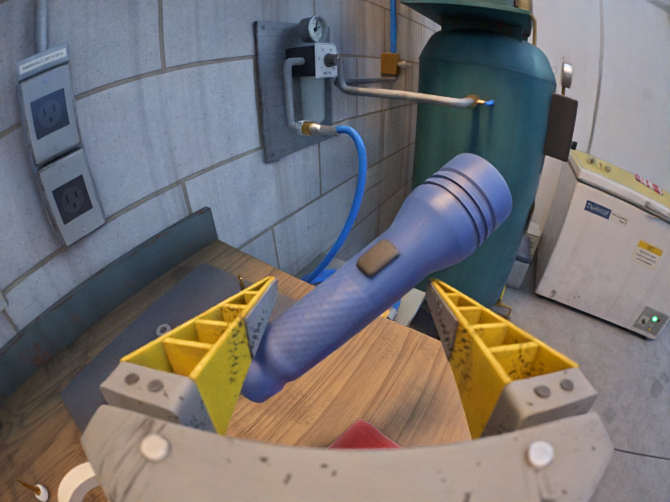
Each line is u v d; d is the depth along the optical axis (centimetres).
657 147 103.5
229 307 11.0
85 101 27.0
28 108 16.8
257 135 58.9
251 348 10.7
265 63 51.3
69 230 27.3
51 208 24.2
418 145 97.9
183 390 6.0
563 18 107.0
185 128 44.2
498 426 5.8
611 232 107.4
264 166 64.0
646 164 116.0
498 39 59.4
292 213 78.0
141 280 43.6
